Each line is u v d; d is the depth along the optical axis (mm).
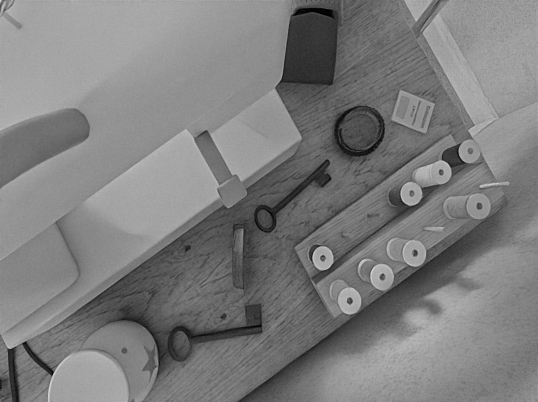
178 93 156
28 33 136
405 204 354
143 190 328
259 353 399
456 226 360
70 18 136
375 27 413
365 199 391
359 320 426
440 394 239
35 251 274
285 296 401
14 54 136
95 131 143
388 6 414
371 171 407
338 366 360
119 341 337
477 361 244
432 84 410
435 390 245
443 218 361
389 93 410
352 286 358
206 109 193
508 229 388
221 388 398
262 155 329
